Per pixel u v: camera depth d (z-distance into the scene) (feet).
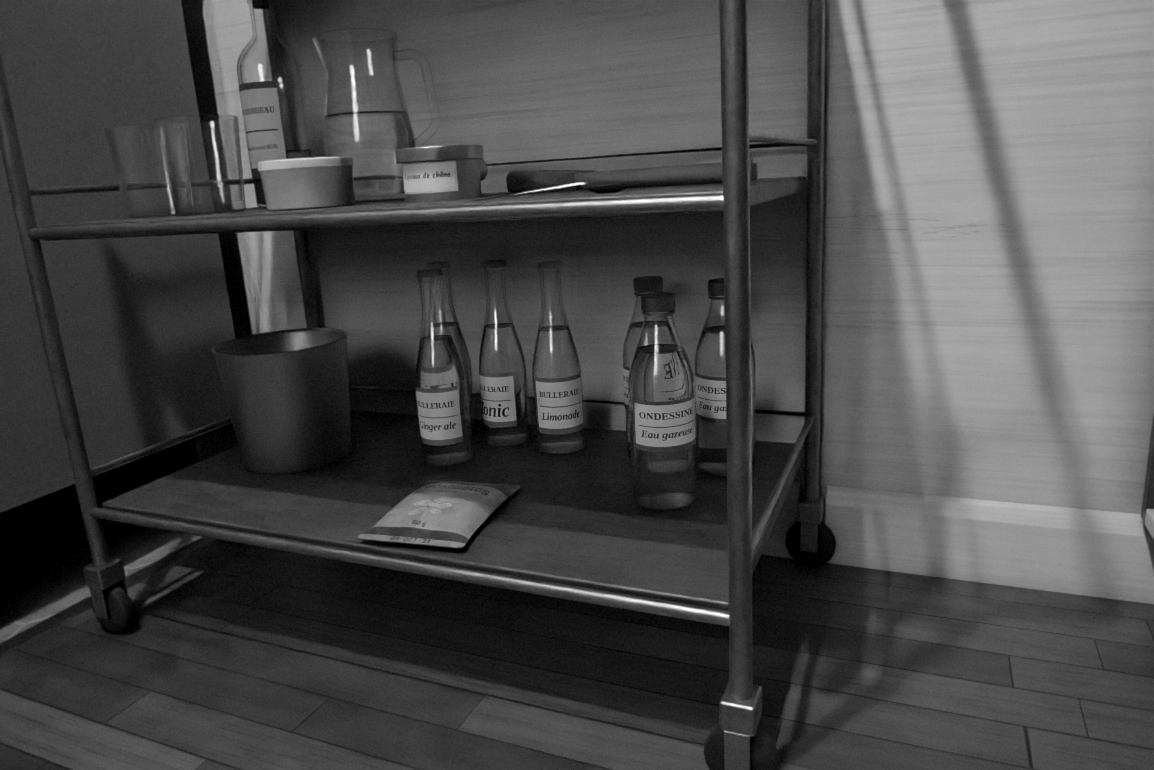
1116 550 2.815
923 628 2.761
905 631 2.751
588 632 2.869
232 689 2.656
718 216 3.124
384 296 3.855
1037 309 2.765
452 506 2.544
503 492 2.719
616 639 2.815
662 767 2.194
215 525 2.720
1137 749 2.136
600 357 3.479
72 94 3.174
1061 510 2.881
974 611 2.842
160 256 3.584
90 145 3.255
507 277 3.562
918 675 2.512
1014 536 2.941
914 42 2.711
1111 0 2.466
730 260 1.741
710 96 3.023
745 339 1.781
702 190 1.817
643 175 2.601
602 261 3.364
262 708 2.548
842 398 3.110
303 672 2.729
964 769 2.112
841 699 2.424
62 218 3.163
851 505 3.160
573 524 2.527
